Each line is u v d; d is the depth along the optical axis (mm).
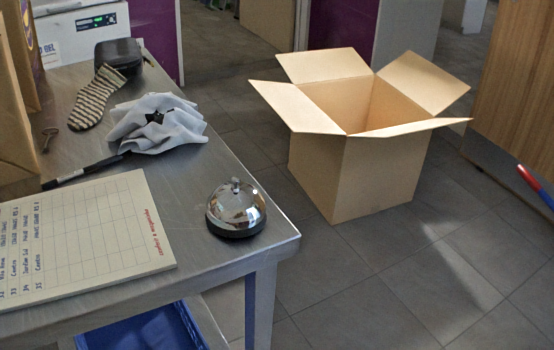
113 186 606
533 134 1781
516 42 1724
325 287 1527
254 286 606
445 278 1553
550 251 1651
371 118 2101
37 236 515
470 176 2109
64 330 434
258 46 3546
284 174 2084
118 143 714
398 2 2700
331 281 1551
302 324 1395
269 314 669
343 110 2043
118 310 459
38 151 691
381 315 1421
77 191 594
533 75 1693
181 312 1098
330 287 1527
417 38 2990
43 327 417
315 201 1884
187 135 678
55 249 499
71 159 673
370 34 2737
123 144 704
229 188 544
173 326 1123
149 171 651
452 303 1452
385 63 2859
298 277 1565
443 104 1670
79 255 494
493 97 1947
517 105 1825
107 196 587
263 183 2022
